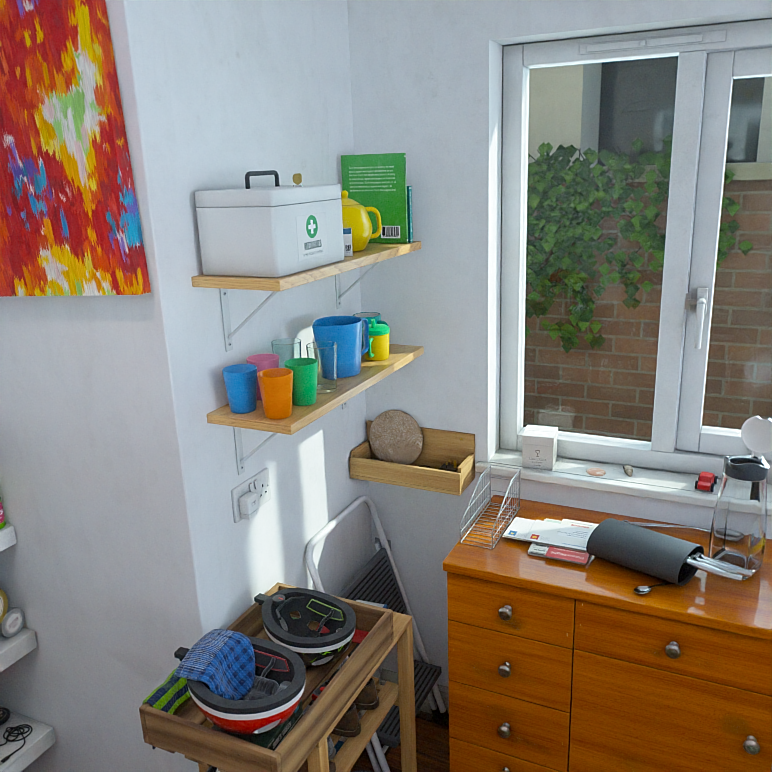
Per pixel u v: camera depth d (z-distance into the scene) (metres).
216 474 1.676
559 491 2.126
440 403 2.214
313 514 2.094
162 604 1.716
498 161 2.031
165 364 1.508
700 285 1.940
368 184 2.003
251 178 1.693
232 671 1.491
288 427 1.533
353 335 1.828
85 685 1.936
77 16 1.323
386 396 2.288
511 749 1.920
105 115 1.353
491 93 1.927
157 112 1.410
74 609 1.867
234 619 1.792
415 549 2.398
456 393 2.182
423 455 2.274
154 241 1.436
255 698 1.474
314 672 1.685
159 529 1.651
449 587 1.866
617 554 1.744
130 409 1.587
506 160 2.045
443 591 2.396
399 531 2.406
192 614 1.681
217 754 1.416
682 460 2.062
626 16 1.728
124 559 1.731
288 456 1.946
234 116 1.618
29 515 1.841
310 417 1.598
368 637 1.677
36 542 1.859
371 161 1.982
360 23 2.004
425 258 2.109
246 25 1.627
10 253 1.554
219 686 1.434
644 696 1.714
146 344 1.516
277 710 1.383
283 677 1.509
